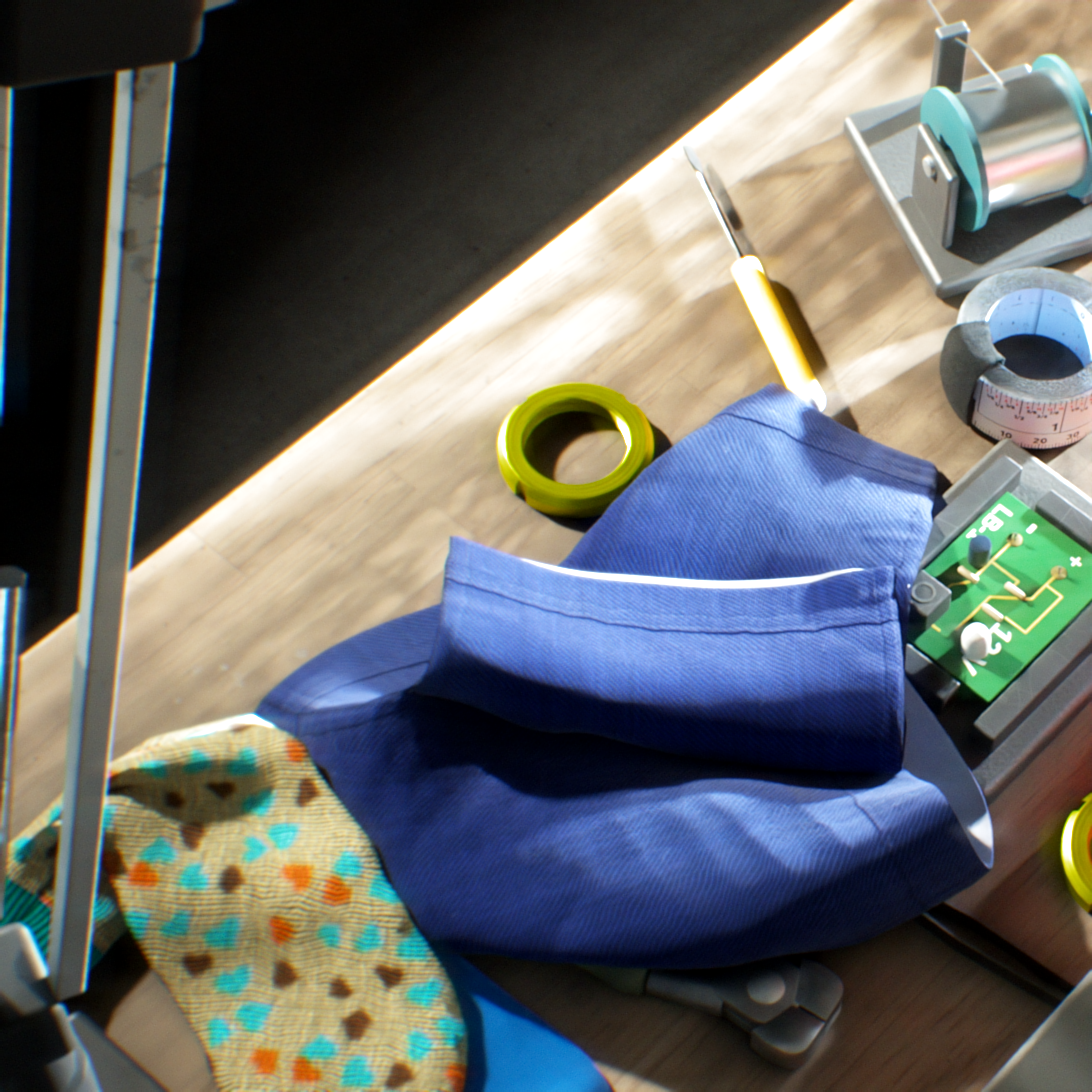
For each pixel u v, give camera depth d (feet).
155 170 1.955
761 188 3.759
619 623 3.258
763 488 3.413
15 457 6.945
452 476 3.483
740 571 3.363
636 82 7.734
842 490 3.431
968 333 3.528
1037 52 3.926
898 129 3.791
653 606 3.295
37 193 7.364
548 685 3.157
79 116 7.506
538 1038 3.106
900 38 3.919
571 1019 3.126
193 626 3.345
